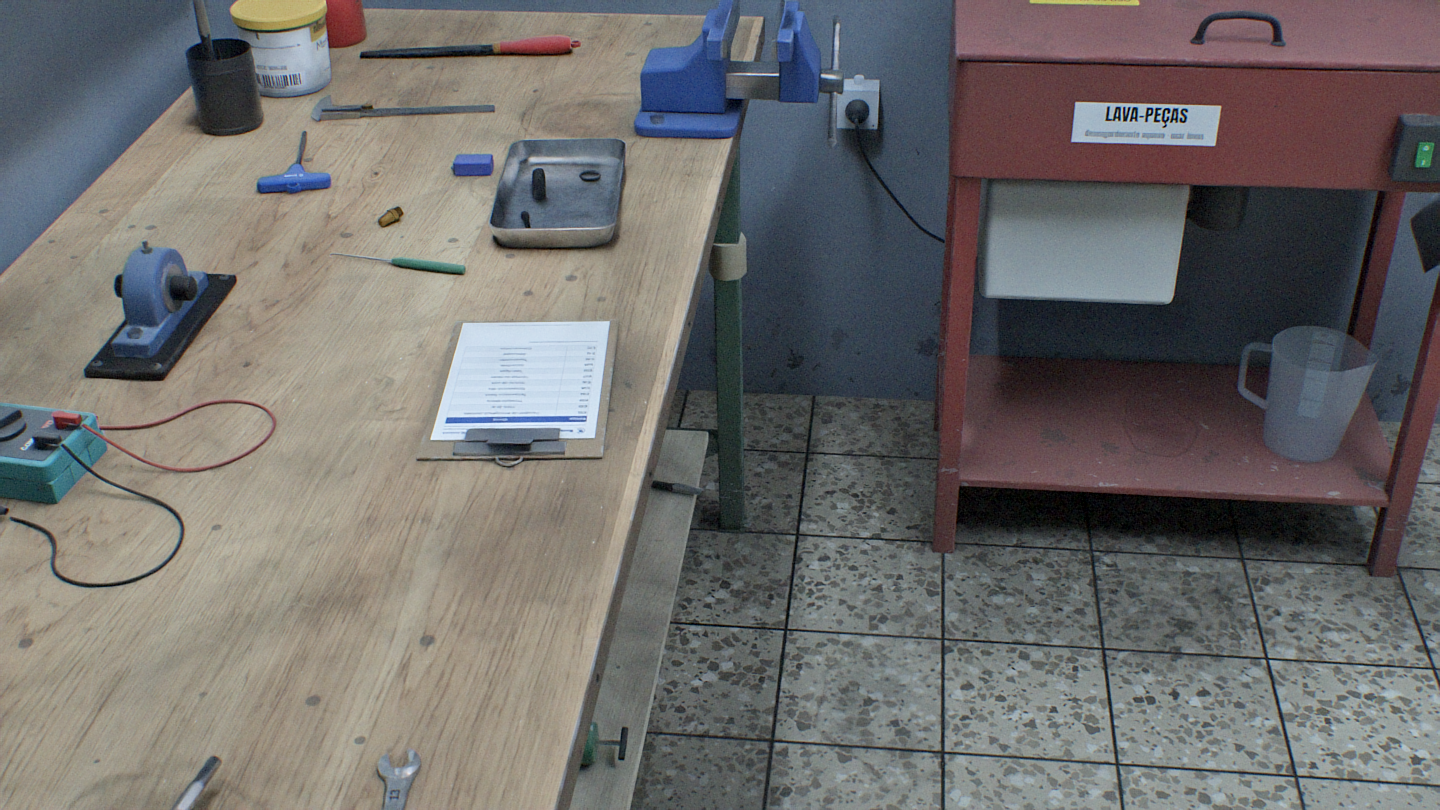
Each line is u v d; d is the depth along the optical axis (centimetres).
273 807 111.1
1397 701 245.5
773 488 294.1
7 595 130.7
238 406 153.5
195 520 138.6
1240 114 228.2
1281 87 225.4
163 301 161.6
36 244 182.4
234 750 115.7
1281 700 246.1
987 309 305.0
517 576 131.5
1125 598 266.6
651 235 181.4
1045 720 243.5
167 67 222.7
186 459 146.3
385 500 140.5
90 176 203.0
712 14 204.4
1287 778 232.8
